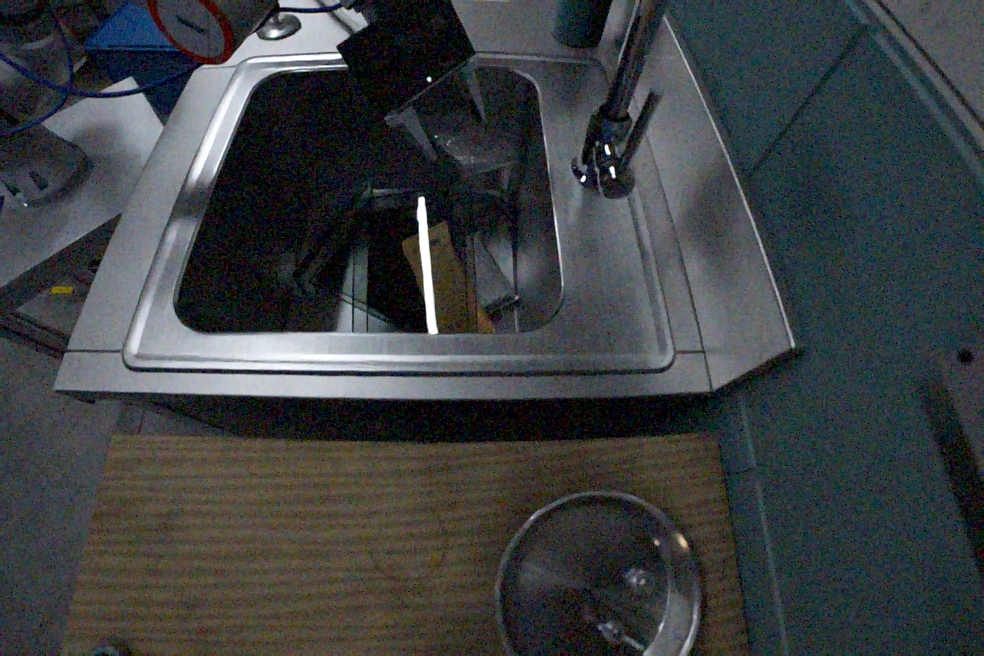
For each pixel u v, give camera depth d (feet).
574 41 1.797
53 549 3.191
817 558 0.797
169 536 0.984
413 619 0.955
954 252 0.546
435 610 0.968
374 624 0.944
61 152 2.009
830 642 0.739
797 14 0.826
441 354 1.168
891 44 0.627
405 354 1.162
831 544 0.764
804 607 0.818
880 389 0.677
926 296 0.592
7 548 3.149
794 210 0.894
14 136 1.767
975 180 0.511
